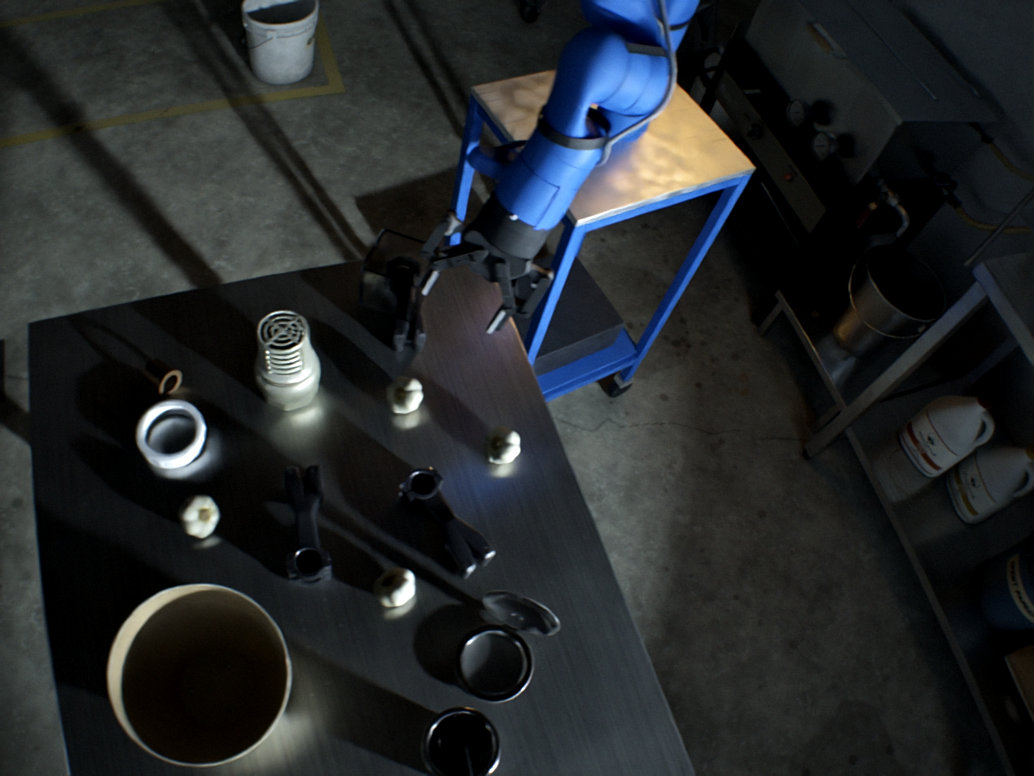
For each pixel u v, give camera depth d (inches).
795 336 92.68
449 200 92.86
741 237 90.91
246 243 83.93
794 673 70.47
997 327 81.59
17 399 69.03
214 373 37.96
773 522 78.68
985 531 72.96
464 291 43.59
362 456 37.31
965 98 69.98
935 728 69.70
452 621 34.06
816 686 70.13
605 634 35.06
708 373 86.97
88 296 76.53
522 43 113.06
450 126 99.89
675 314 90.48
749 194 95.23
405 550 35.33
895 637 74.31
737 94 84.82
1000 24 70.65
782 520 79.01
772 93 78.94
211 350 38.59
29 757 53.49
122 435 35.25
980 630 66.84
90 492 33.49
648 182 50.63
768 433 84.37
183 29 101.67
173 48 99.12
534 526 37.19
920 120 64.94
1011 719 62.46
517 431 39.67
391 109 99.61
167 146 89.32
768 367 89.23
